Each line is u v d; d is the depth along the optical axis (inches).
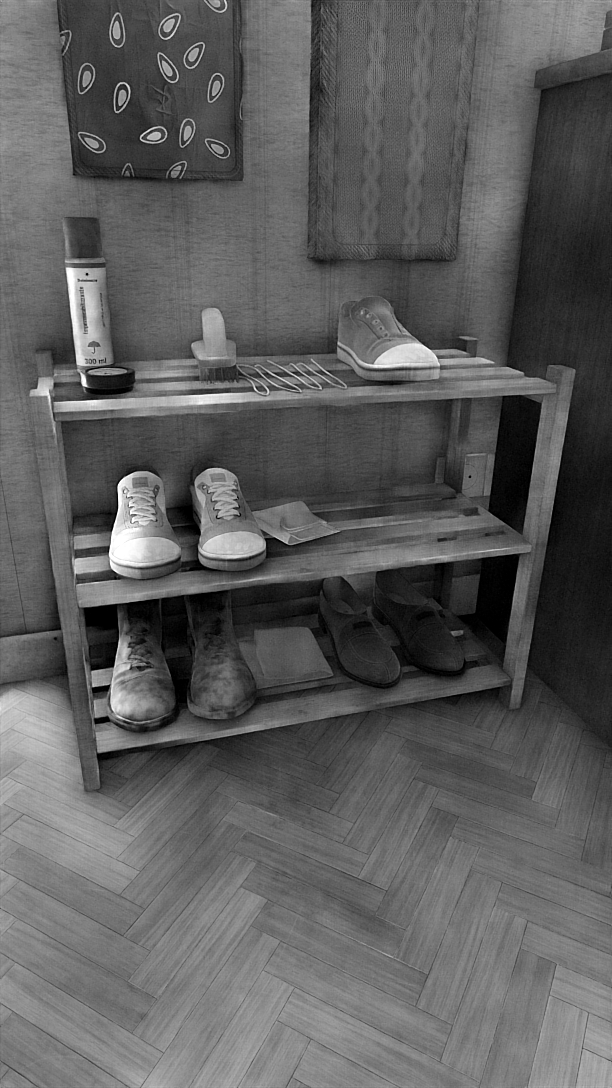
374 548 54.94
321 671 47.59
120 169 37.29
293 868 36.27
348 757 43.75
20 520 46.27
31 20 36.52
